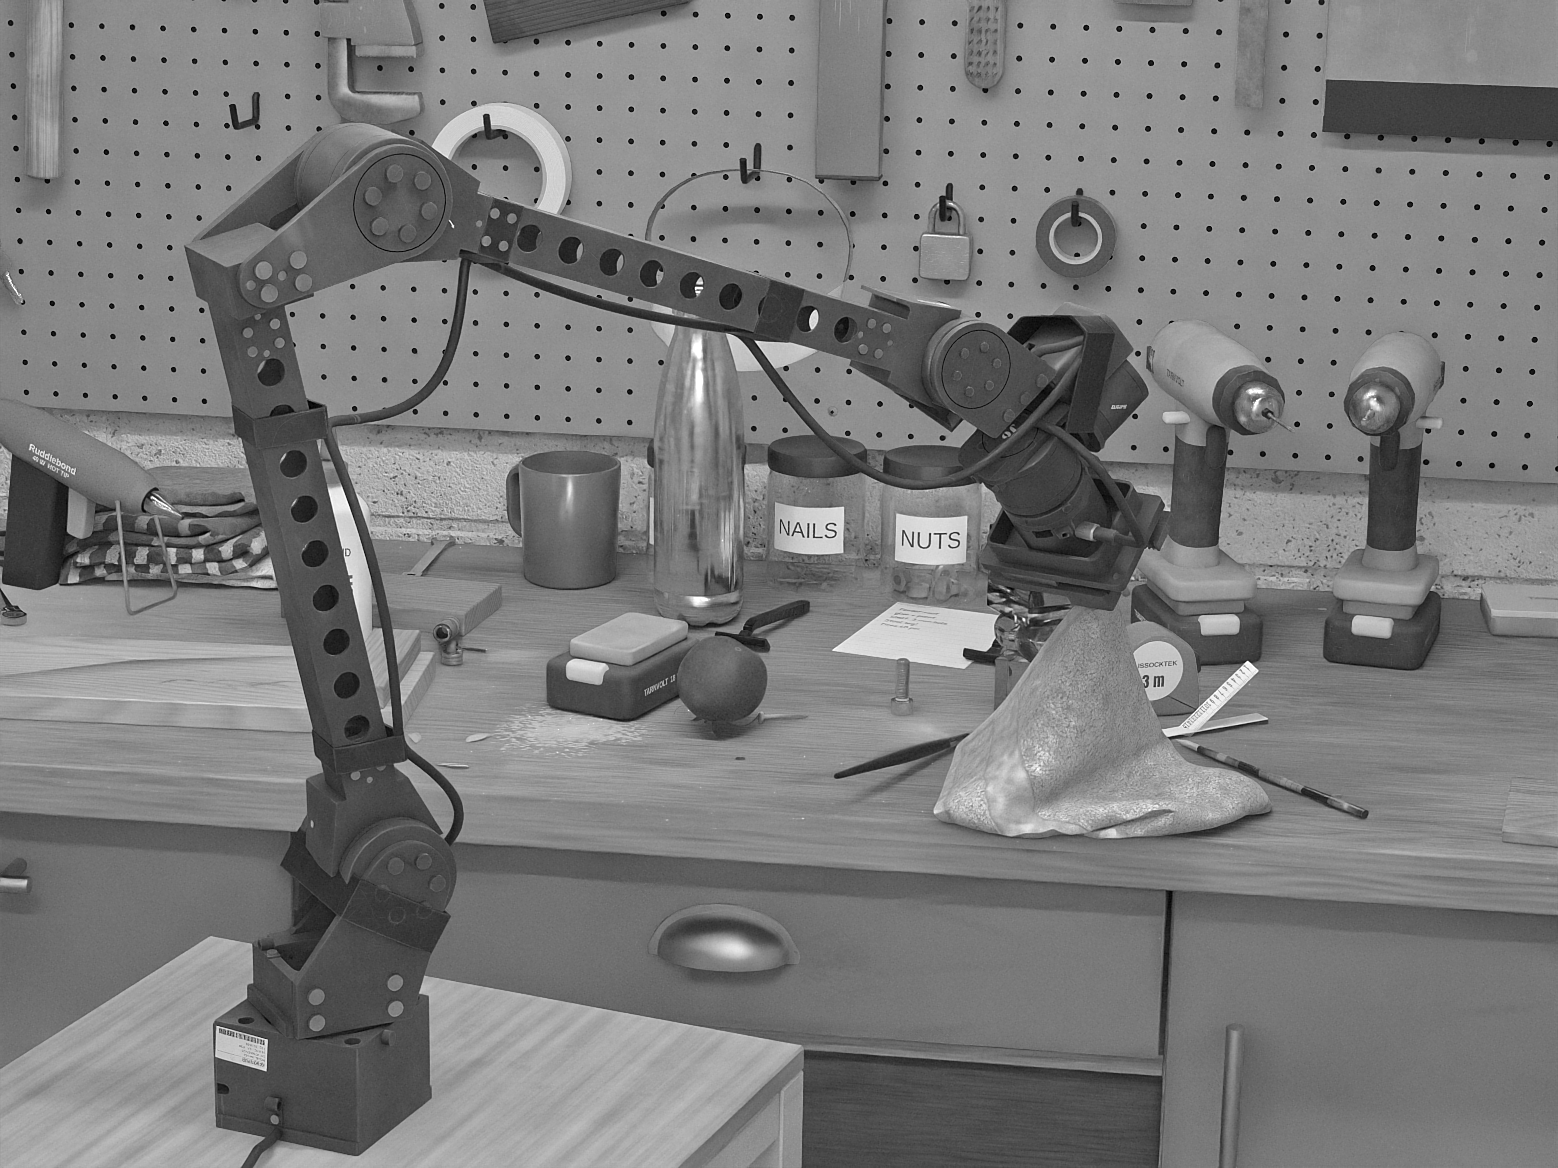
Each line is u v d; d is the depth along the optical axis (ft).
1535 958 7.745
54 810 7.973
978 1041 7.990
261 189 6.500
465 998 7.481
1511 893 7.525
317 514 6.534
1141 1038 7.930
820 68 9.052
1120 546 7.390
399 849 6.699
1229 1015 7.885
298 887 6.894
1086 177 9.181
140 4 9.427
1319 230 9.129
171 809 7.930
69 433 9.080
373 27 9.205
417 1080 6.932
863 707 8.418
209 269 6.364
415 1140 6.814
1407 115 8.945
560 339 9.505
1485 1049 7.818
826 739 8.188
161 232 9.589
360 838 6.726
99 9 9.447
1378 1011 7.831
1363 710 8.452
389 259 6.388
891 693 8.524
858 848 7.715
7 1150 6.745
